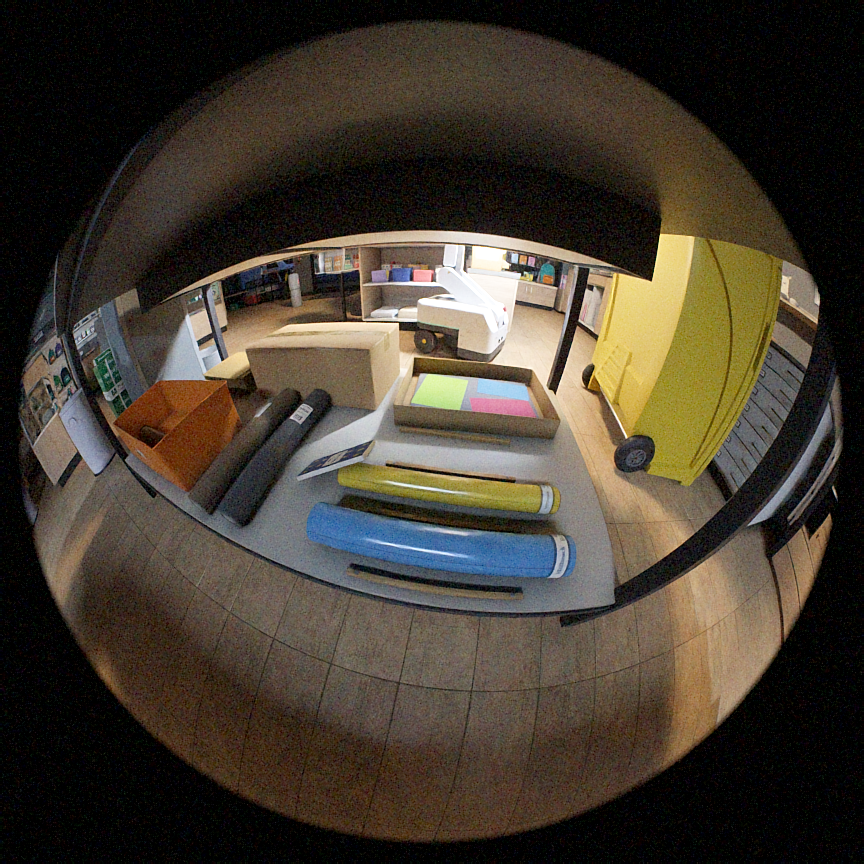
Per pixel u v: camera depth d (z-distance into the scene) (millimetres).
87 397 245
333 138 137
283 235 328
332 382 688
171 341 708
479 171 236
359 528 355
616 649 355
